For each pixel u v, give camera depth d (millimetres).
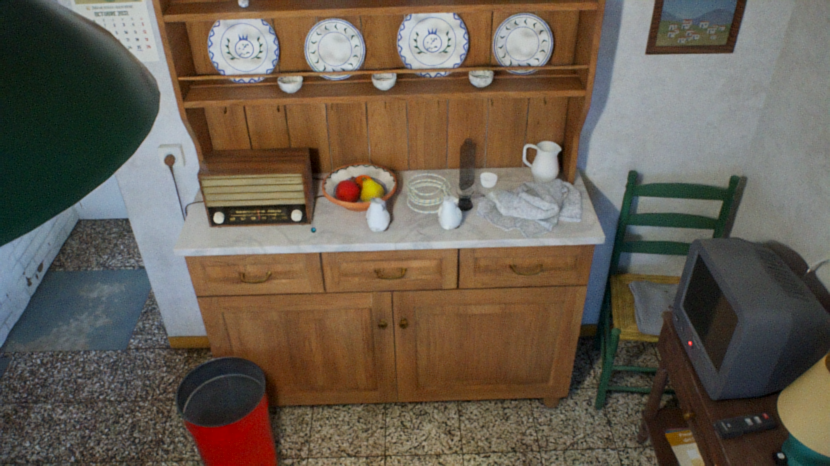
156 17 2026
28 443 2764
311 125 2475
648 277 2827
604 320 2999
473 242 2254
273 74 2155
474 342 2567
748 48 2340
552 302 2451
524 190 2414
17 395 2965
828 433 1654
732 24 2276
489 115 2465
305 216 2305
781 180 2369
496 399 2904
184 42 2226
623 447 2699
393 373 2661
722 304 1941
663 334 2362
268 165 2225
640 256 2904
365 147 2535
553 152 2418
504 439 2743
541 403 2882
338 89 2243
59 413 2885
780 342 1844
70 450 2735
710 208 2757
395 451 2709
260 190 2241
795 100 2262
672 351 2301
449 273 2354
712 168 2639
